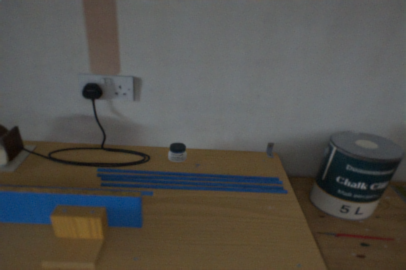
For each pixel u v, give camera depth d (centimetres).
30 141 101.7
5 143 84.0
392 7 79.0
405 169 108.2
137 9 79.6
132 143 102.8
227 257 63.6
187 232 69.2
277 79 90.0
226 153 101.7
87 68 88.5
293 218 75.3
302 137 101.1
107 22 81.4
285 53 85.7
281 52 85.6
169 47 85.0
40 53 86.1
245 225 72.2
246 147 103.4
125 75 89.6
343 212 88.2
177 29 82.3
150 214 73.8
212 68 88.3
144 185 82.7
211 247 65.7
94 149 99.3
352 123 98.0
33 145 99.5
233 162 96.9
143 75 89.5
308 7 79.1
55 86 91.6
